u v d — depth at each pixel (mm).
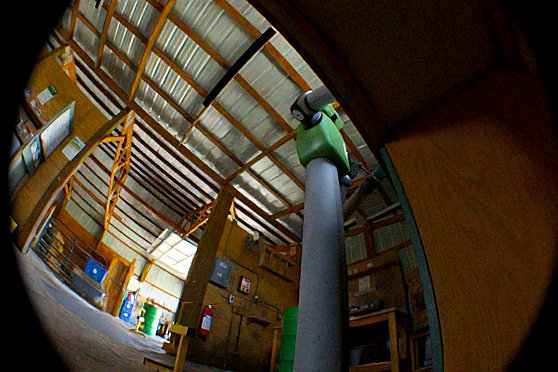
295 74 2235
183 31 1931
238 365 2384
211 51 2138
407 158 466
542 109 168
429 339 1986
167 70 2425
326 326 440
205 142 3396
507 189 225
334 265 563
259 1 359
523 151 210
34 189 1073
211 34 1996
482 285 196
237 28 1923
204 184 4591
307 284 546
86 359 295
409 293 2652
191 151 3623
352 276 3347
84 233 5698
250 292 3287
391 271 3005
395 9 328
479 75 366
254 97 2567
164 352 1823
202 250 2968
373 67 444
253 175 3715
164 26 1892
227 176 3956
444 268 268
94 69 2173
